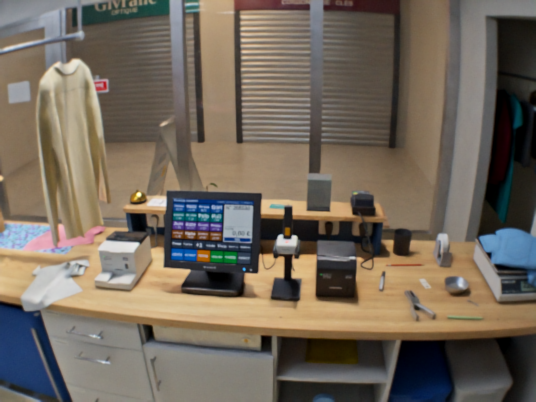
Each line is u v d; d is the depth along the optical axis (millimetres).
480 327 1349
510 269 1486
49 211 1581
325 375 1556
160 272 1751
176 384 1618
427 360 1800
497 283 1485
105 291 1610
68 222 1709
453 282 1622
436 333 1358
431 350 1862
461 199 3237
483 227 3678
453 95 3283
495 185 3260
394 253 1865
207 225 1591
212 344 1549
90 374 1674
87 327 1566
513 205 3558
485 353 1792
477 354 1794
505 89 3184
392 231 3852
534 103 3033
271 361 1509
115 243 1691
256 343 1522
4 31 3475
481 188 2948
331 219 1809
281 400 1766
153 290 1625
